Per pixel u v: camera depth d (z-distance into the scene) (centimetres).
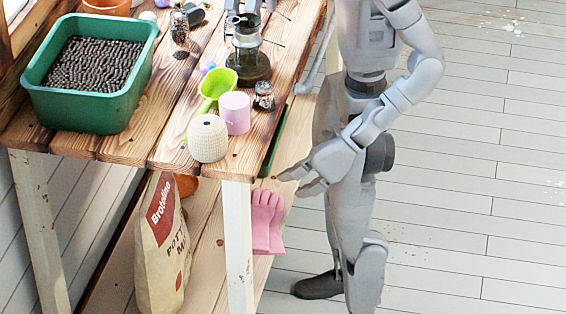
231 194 208.0
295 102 323.2
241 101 208.2
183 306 256.8
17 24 208.1
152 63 221.5
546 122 367.8
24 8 212.6
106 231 283.8
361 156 236.6
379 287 265.0
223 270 267.1
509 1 428.5
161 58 228.7
